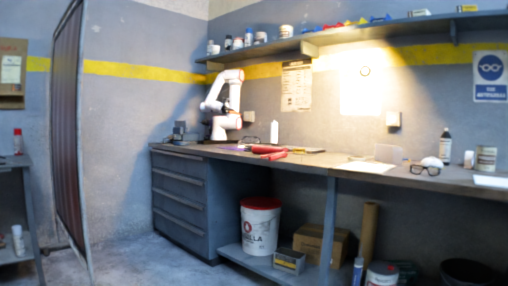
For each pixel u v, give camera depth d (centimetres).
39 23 183.1
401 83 165.2
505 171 115.0
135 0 239.2
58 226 202.0
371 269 136.0
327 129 206.8
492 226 127.6
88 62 217.1
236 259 190.0
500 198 76.7
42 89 192.6
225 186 209.1
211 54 275.0
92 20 214.0
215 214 204.3
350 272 168.5
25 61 178.8
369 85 180.8
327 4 197.8
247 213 195.0
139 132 258.3
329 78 202.7
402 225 168.5
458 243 142.0
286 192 237.1
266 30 242.5
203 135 312.1
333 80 200.5
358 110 188.0
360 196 190.1
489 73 125.7
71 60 130.8
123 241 243.1
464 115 138.7
